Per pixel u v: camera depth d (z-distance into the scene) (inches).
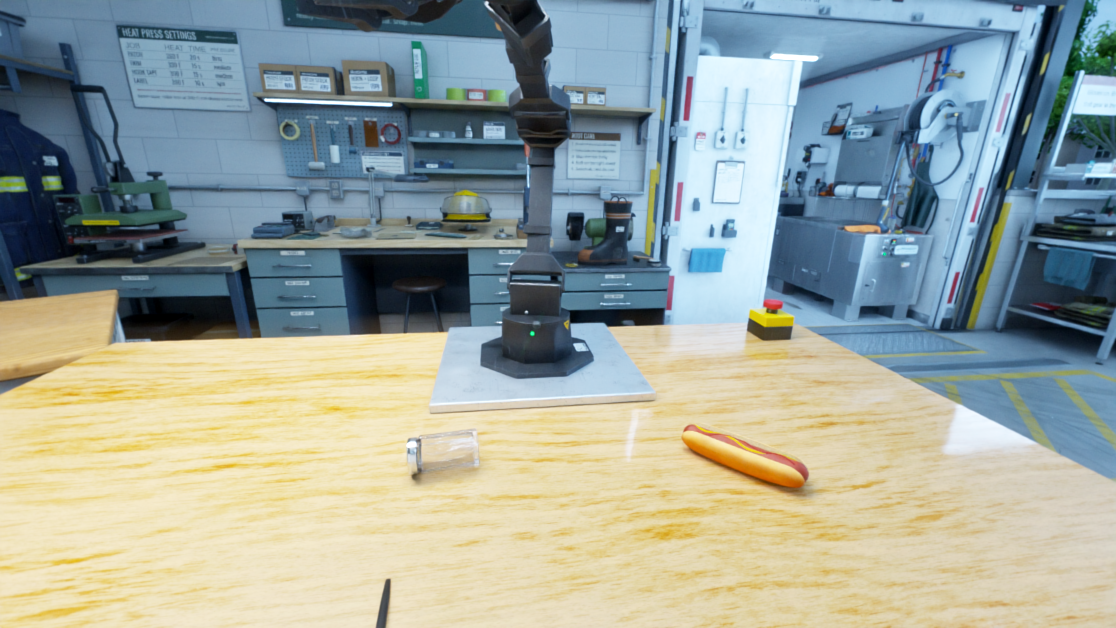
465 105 106.39
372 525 17.86
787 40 155.73
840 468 21.93
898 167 170.97
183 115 106.75
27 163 92.61
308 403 27.03
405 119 113.17
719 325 42.60
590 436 24.20
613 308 110.71
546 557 16.53
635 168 125.04
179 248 101.77
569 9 111.43
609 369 31.06
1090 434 93.33
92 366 31.41
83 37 99.88
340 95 100.85
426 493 19.69
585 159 122.27
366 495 19.50
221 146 109.69
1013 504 19.71
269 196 114.38
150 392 27.97
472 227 119.72
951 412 27.44
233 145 109.98
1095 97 134.70
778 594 15.24
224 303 120.44
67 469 20.79
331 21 104.91
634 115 118.49
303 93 100.75
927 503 19.67
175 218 100.03
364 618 14.16
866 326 158.21
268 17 103.47
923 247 158.13
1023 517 18.96
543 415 26.20
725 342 38.27
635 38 115.41
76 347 36.21
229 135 109.25
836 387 30.43
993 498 20.06
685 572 16.02
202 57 103.75
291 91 100.28
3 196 88.75
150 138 107.18
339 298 98.38
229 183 112.27
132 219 88.94
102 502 18.80
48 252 97.03
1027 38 132.08
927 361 129.30
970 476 21.53
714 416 26.45
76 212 92.35
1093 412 102.28
